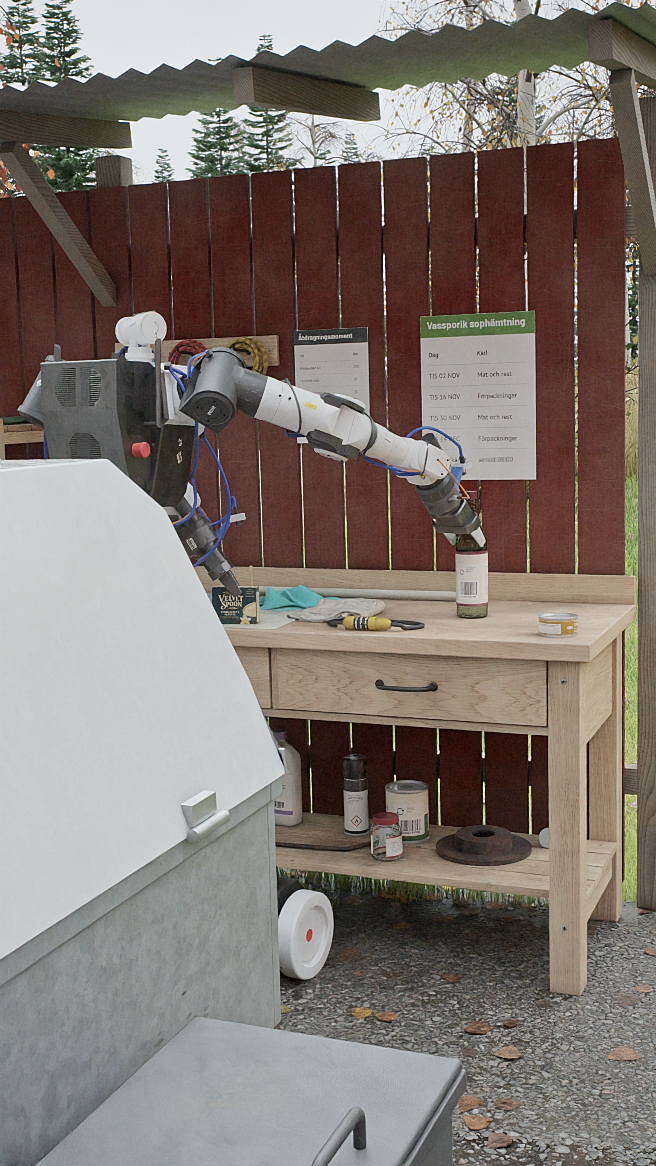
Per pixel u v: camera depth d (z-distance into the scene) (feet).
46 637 4.672
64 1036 4.343
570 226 10.868
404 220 11.379
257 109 142.447
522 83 27.502
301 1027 9.459
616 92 9.188
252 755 5.641
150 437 9.232
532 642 9.475
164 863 4.878
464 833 10.976
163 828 4.896
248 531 12.313
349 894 11.976
